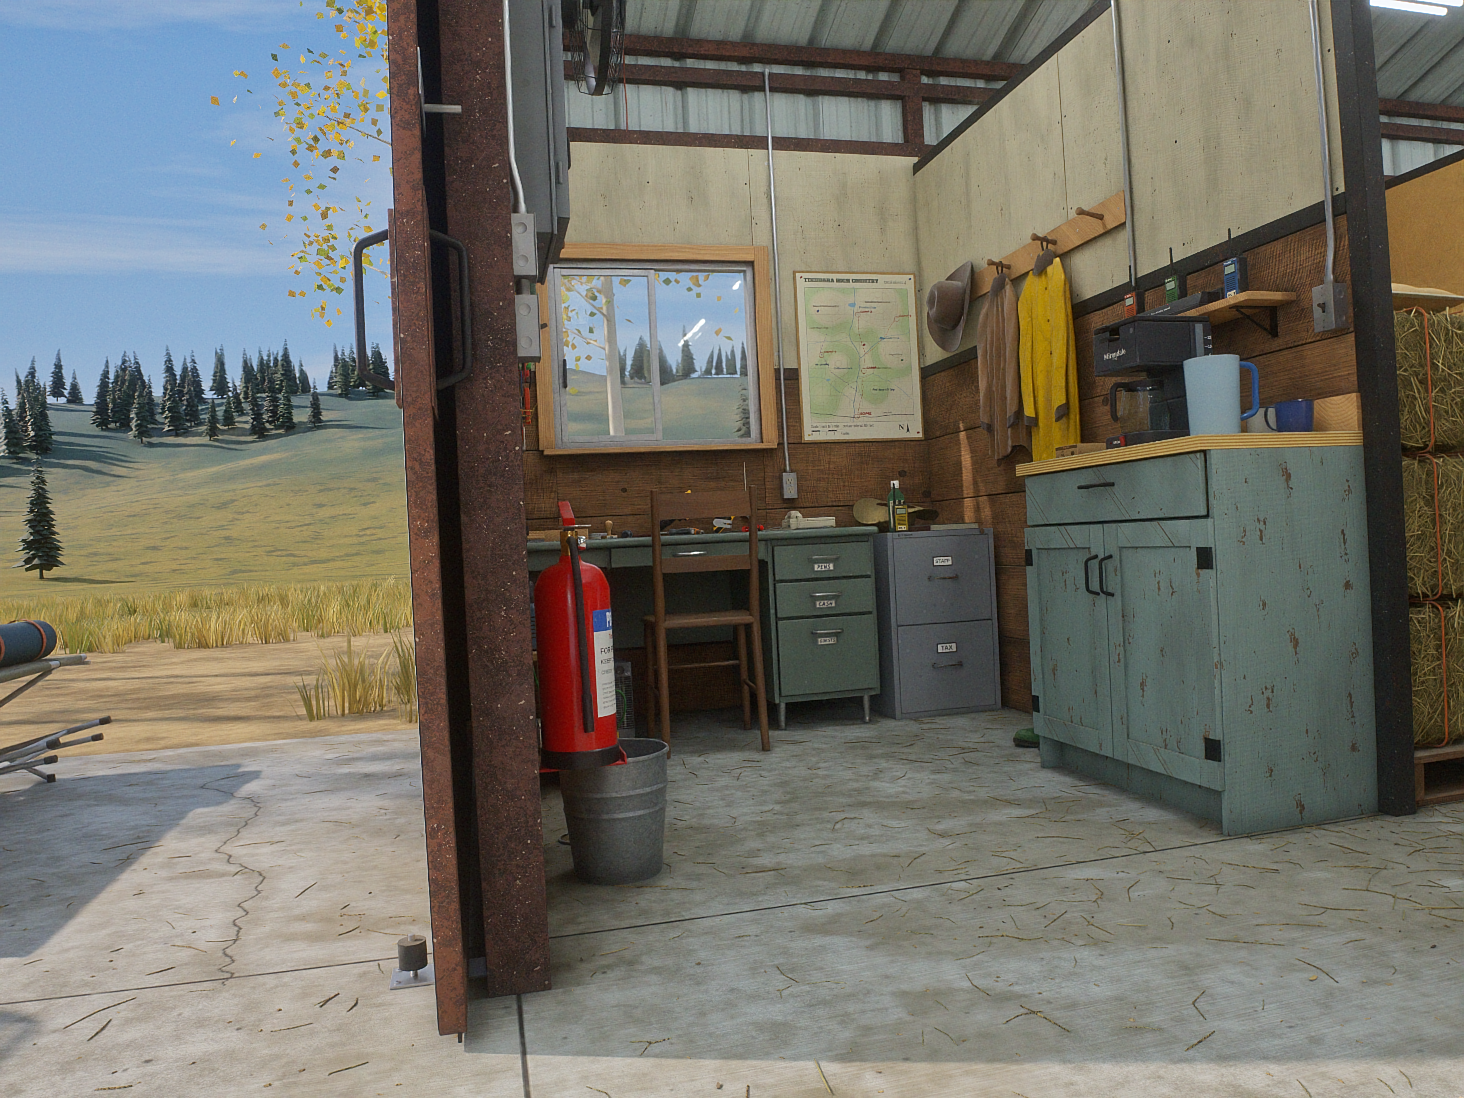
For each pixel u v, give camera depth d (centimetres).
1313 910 180.6
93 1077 141.1
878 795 281.7
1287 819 230.5
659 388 442.9
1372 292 231.8
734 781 307.4
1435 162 484.5
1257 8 259.9
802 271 455.0
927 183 454.9
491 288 164.6
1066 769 299.5
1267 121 259.6
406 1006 161.8
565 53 437.7
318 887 224.0
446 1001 146.5
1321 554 233.4
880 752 337.8
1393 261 512.2
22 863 250.3
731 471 447.1
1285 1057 131.4
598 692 193.2
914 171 466.6
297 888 223.8
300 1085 137.7
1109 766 280.1
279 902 214.8
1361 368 236.0
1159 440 255.9
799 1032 147.3
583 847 218.3
